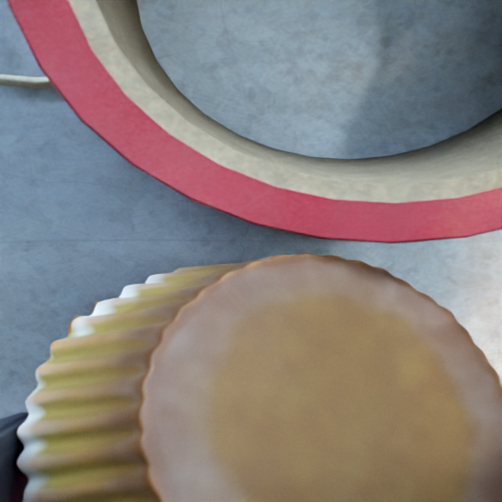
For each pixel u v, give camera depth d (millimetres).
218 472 93
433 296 161
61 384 108
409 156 144
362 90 149
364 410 105
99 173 154
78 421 100
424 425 109
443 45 147
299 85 149
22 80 146
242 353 100
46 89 149
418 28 146
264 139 152
